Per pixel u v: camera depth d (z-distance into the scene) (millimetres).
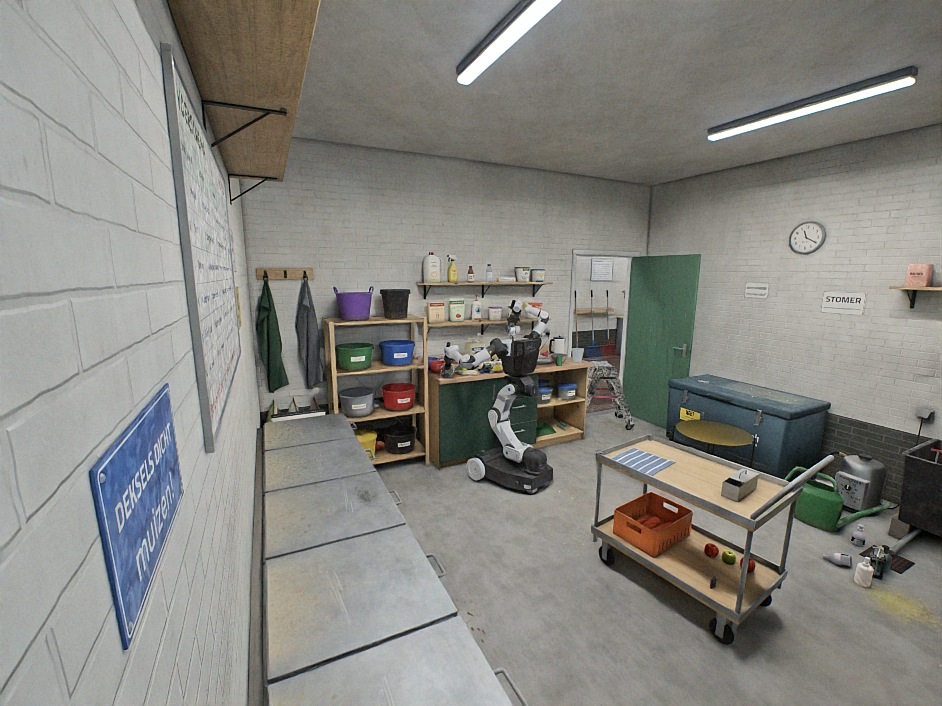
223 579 873
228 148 1653
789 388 4054
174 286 656
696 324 4905
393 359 3820
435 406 3947
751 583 2210
